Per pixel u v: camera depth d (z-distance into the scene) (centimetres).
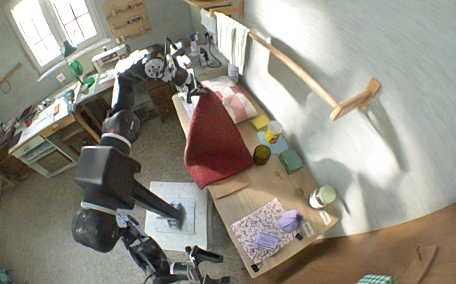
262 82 89.6
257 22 69.7
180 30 167.9
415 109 23.4
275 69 74.1
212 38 121.8
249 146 85.9
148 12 135.7
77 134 140.2
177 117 203.2
